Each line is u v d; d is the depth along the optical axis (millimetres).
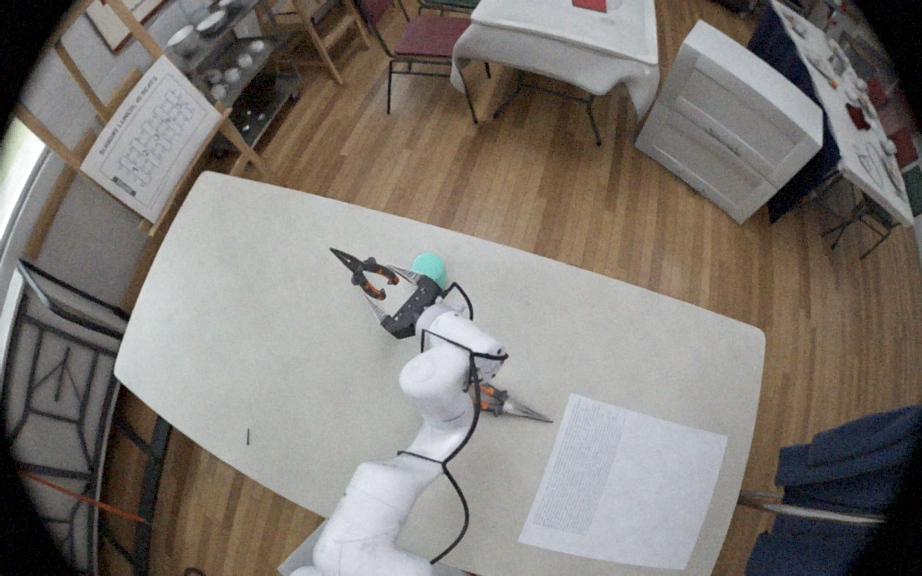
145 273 1748
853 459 454
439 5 1803
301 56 2311
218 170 1986
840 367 1445
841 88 1242
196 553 1263
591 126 1975
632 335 848
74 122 973
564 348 845
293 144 2007
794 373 1468
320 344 865
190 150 1264
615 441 770
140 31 841
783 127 1141
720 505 692
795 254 1687
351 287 909
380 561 349
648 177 1856
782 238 1722
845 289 1597
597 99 2050
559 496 736
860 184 1048
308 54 2312
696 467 733
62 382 1024
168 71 1042
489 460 770
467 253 928
